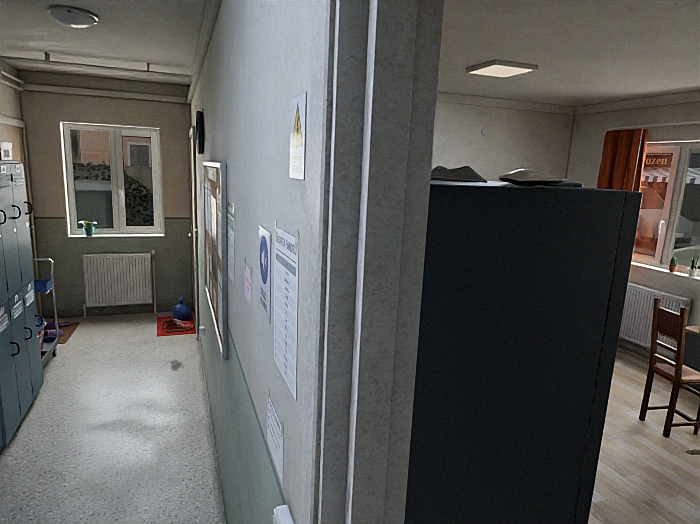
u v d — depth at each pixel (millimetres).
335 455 718
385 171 624
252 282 1334
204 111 3166
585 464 1309
